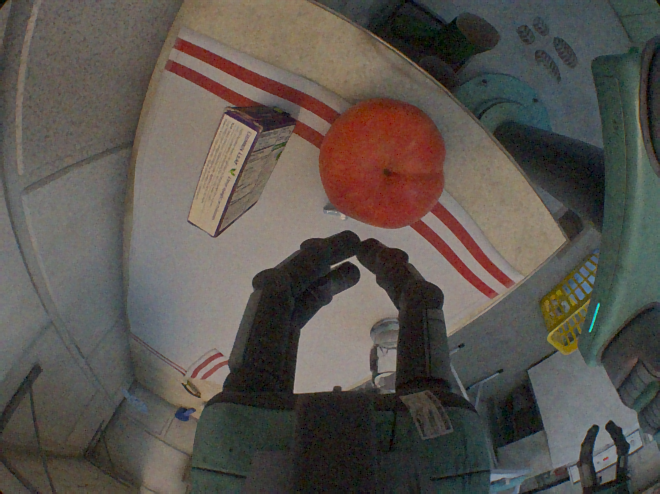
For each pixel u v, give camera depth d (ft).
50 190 0.433
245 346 0.264
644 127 0.357
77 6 0.178
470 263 0.746
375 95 0.549
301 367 1.230
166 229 0.887
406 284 0.395
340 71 0.529
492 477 2.917
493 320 4.533
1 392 0.291
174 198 0.802
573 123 2.358
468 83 2.434
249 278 0.943
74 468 0.745
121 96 0.517
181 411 2.304
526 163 1.813
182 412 2.297
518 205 0.619
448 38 1.748
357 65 0.515
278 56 0.525
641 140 0.394
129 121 0.624
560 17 1.562
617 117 0.461
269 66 0.538
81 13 0.202
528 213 0.624
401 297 0.381
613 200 0.656
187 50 0.520
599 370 3.282
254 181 0.573
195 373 1.565
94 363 1.151
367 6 1.726
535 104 2.319
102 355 1.248
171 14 0.444
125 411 2.034
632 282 0.662
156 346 1.523
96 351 1.139
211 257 0.921
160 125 0.658
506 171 0.579
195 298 1.084
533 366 5.188
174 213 0.838
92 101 0.423
